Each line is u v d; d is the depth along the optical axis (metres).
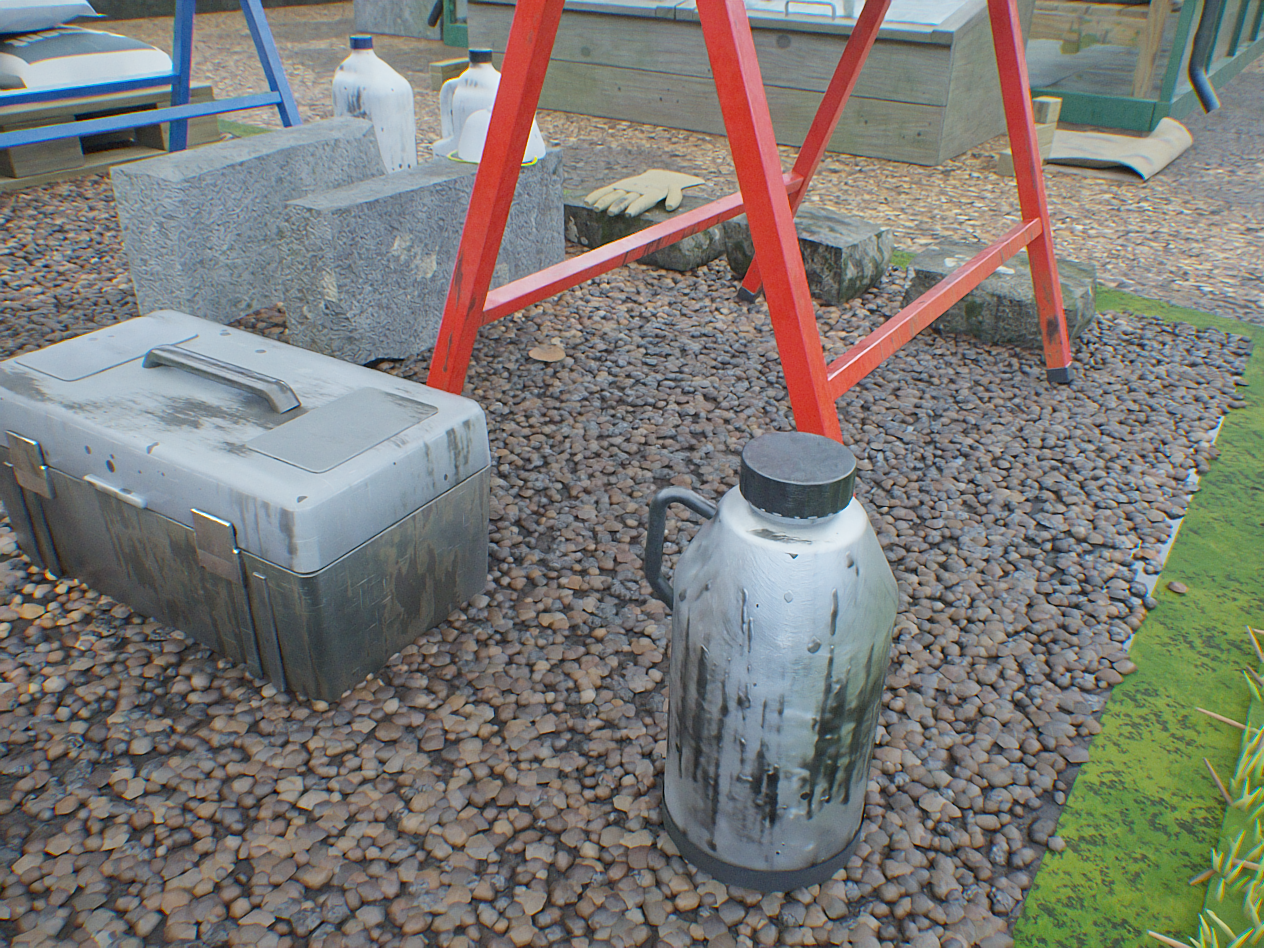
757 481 0.567
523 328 1.487
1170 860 0.688
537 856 0.672
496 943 0.613
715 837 0.647
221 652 0.840
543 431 1.201
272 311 1.512
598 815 0.704
